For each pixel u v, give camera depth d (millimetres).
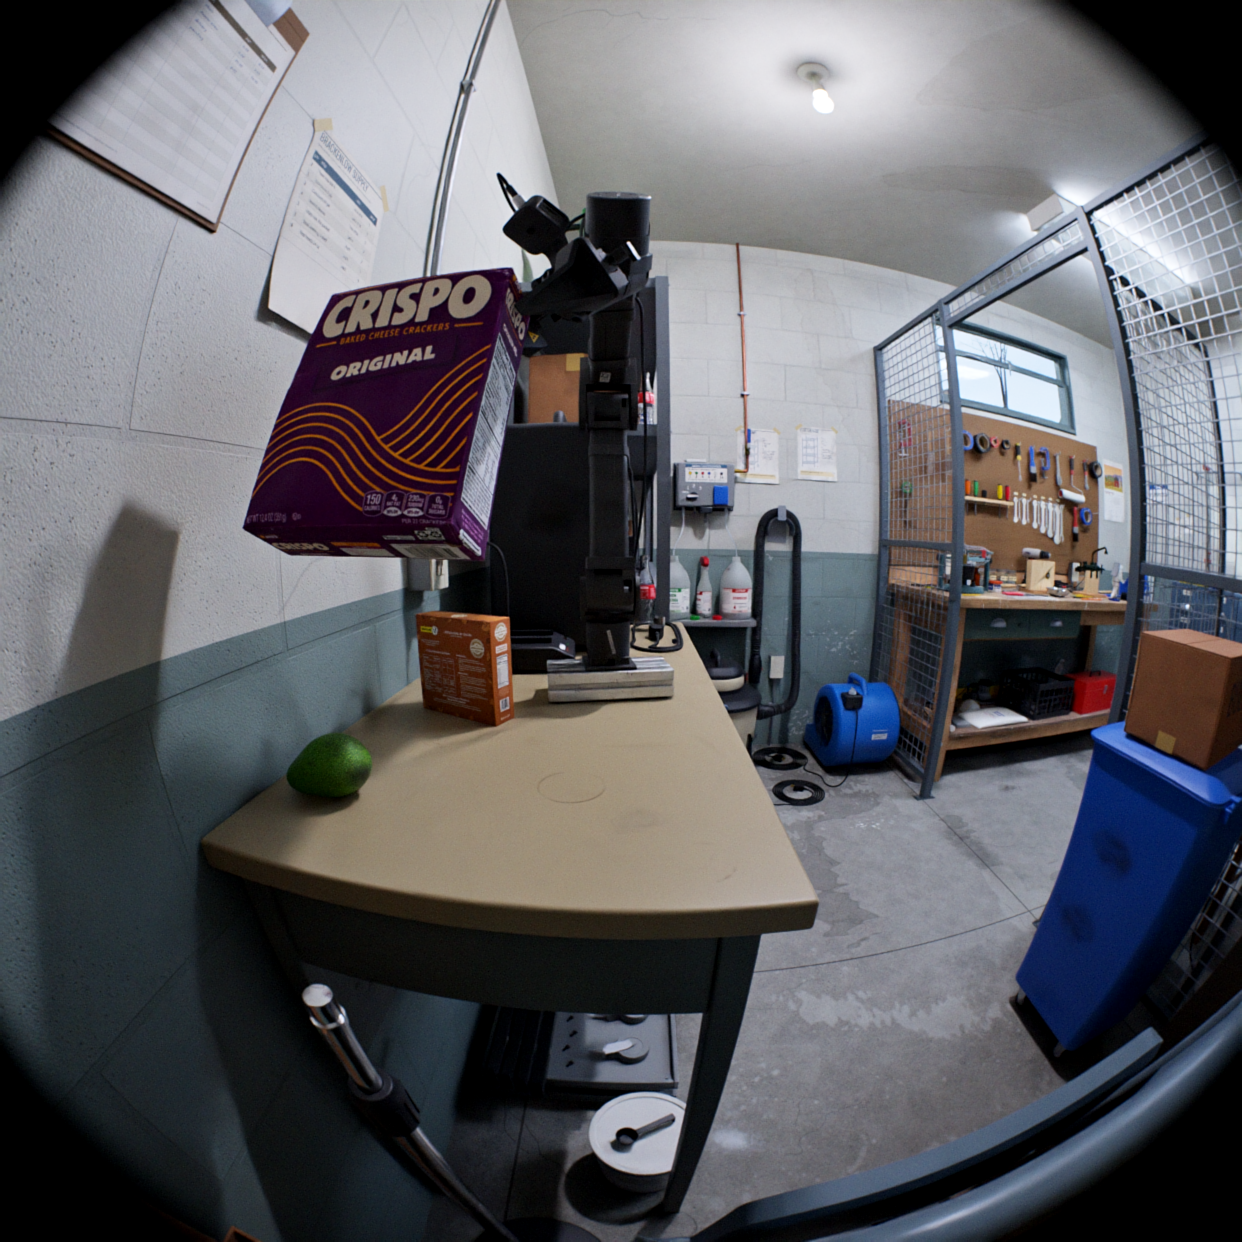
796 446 2473
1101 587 2535
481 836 371
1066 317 2107
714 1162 577
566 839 373
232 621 374
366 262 522
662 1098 635
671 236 2244
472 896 298
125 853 213
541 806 423
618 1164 486
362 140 408
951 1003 884
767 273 2315
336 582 561
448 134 650
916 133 1086
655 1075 773
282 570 452
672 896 305
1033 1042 640
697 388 2437
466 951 334
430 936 332
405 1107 176
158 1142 102
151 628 273
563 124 1323
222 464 346
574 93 1137
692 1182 530
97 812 195
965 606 1938
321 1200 217
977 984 918
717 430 2470
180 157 161
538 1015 894
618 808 422
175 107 123
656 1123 562
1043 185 1049
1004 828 1636
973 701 2354
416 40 393
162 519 280
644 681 710
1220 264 718
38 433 142
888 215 1739
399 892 294
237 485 370
